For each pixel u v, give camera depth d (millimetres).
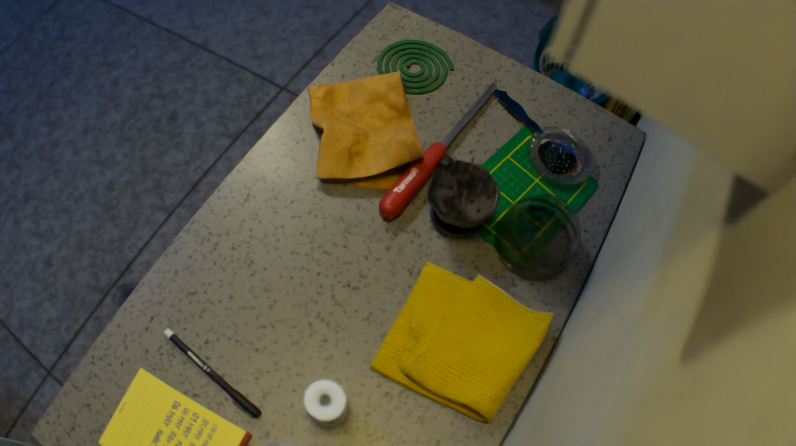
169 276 645
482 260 678
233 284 646
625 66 249
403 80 796
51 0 2094
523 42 2064
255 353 611
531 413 546
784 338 172
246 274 653
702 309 272
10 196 1646
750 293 222
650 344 326
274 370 604
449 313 631
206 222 680
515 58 2021
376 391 601
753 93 212
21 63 1919
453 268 671
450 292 645
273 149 732
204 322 623
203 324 622
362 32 837
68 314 1485
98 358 591
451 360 607
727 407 188
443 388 595
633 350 353
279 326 627
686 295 309
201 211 686
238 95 1870
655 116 261
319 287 651
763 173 241
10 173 1686
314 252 671
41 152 1731
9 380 1371
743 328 212
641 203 592
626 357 360
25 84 1868
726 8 191
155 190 1689
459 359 607
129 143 1763
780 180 236
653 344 321
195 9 2062
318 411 519
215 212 686
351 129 721
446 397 590
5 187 1660
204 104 1847
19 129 1771
